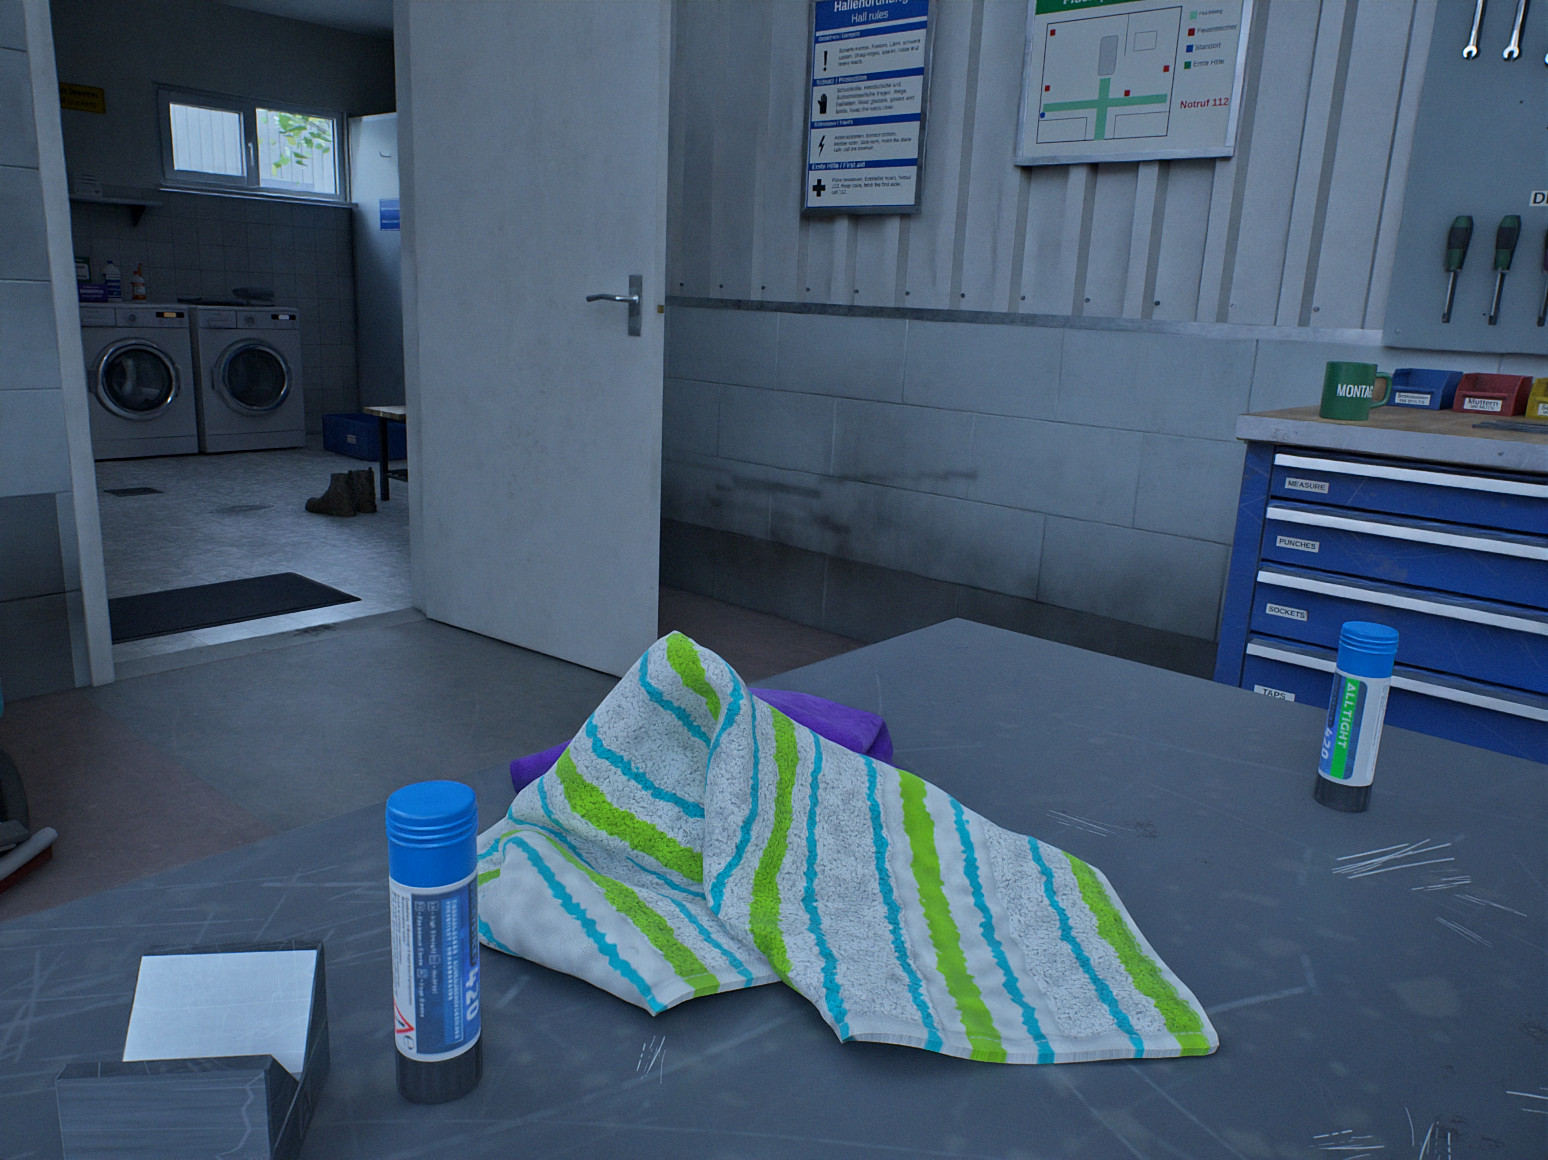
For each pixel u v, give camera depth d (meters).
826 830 0.469
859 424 3.496
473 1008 0.346
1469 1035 0.400
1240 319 2.743
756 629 3.686
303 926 0.434
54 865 2.039
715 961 0.403
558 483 3.163
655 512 2.993
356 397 7.948
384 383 7.722
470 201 3.187
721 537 3.960
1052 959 0.428
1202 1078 0.371
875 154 3.306
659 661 0.445
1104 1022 0.389
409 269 3.477
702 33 3.727
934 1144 0.336
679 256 3.938
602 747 0.451
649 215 2.813
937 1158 0.331
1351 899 0.491
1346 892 0.497
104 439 6.265
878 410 3.441
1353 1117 0.356
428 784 0.342
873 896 0.449
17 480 2.714
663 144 2.780
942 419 3.297
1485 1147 0.346
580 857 0.472
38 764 2.447
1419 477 1.821
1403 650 1.903
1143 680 0.772
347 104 7.513
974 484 3.258
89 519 2.835
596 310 2.971
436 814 0.323
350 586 3.976
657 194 2.793
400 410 5.353
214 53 6.854
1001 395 3.159
